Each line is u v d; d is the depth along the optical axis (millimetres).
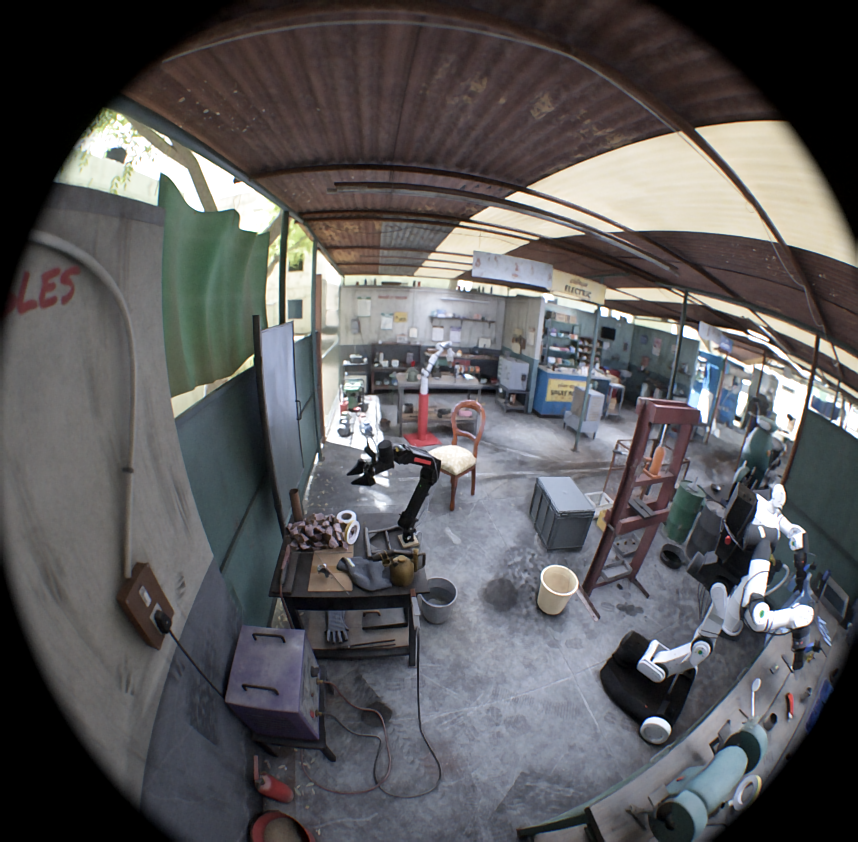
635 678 1315
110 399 472
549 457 4452
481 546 2707
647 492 1886
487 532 2887
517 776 1014
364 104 676
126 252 430
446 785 984
